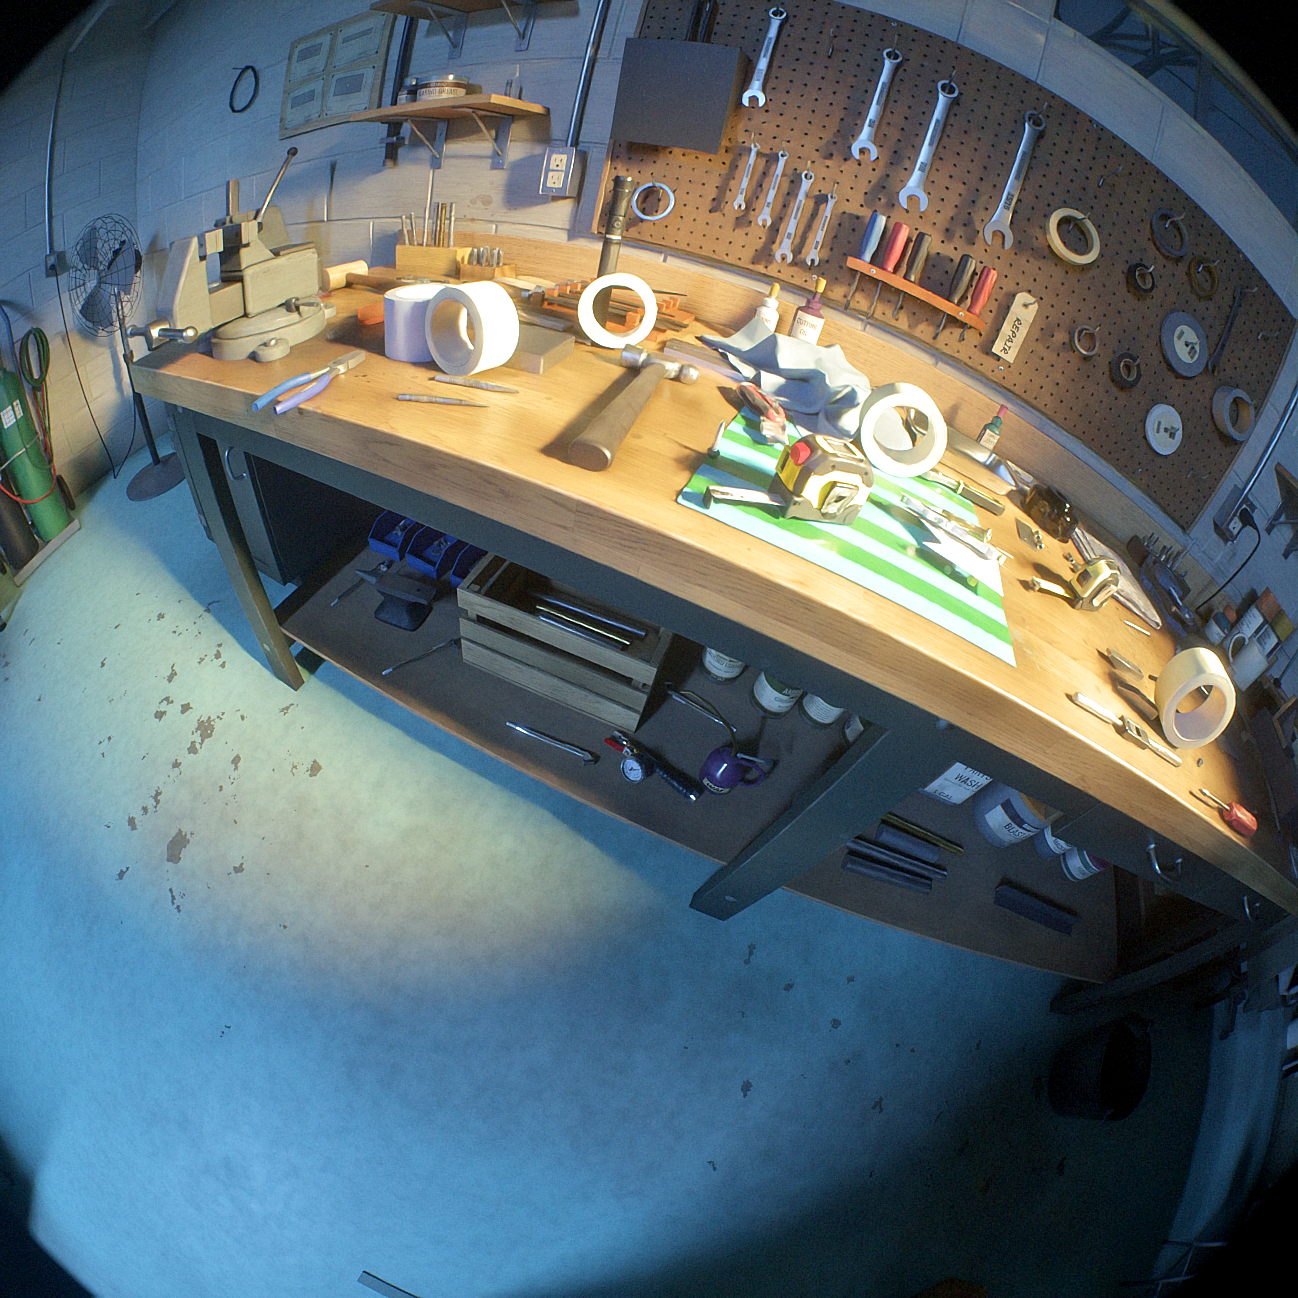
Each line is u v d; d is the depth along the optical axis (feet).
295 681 3.828
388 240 3.123
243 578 2.893
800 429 1.871
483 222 2.871
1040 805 2.936
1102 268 1.511
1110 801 1.168
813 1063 2.761
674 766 3.383
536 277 2.666
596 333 2.023
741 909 3.130
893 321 2.404
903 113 1.476
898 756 1.665
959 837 3.362
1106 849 1.505
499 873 3.366
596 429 1.366
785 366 2.088
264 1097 1.874
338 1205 1.517
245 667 3.899
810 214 2.156
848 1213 1.910
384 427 1.364
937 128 1.420
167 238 3.440
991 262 1.881
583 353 2.013
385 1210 1.603
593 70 1.851
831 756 3.663
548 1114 2.342
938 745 1.555
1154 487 2.119
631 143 2.152
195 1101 1.618
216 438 1.994
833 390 1.875
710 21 1.381
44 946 1.673
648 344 2.263
